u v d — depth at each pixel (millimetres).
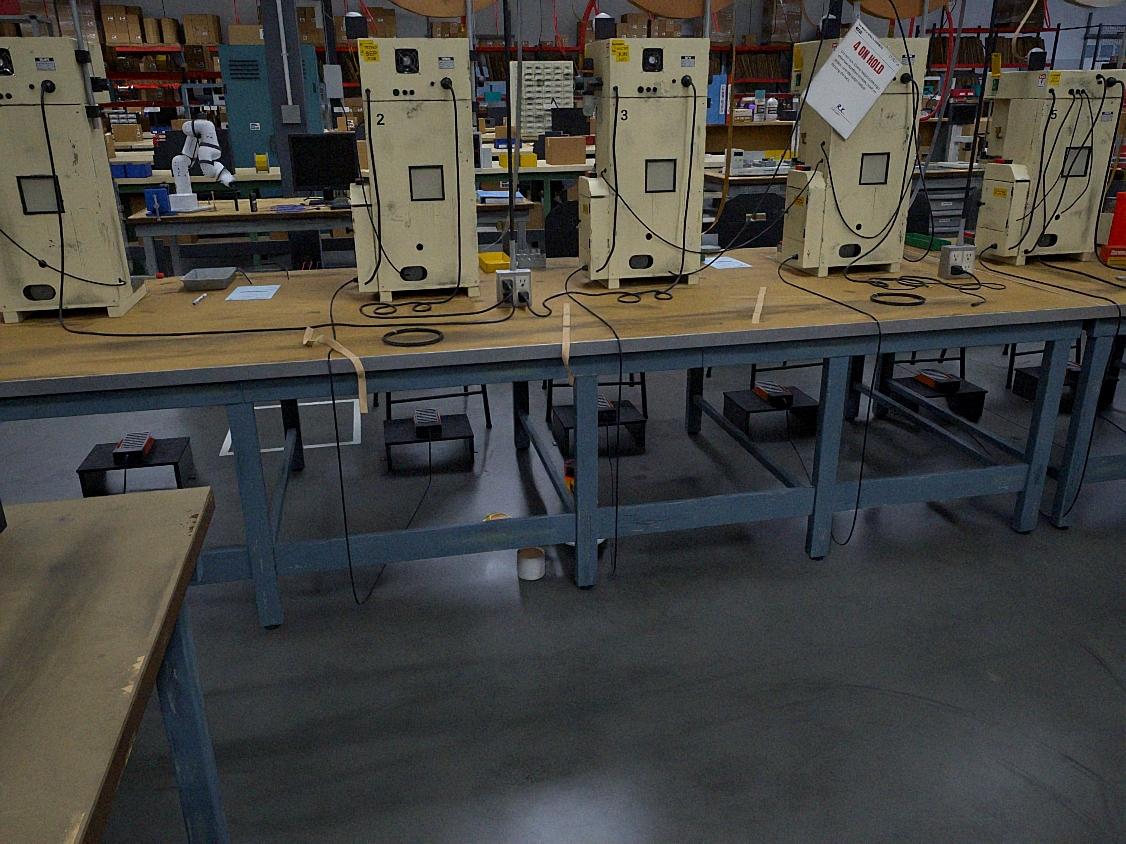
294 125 5638
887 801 1801
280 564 2356
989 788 1832
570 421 3554
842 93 2796
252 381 2161
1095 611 2444
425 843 1713
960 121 5804
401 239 2674
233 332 2395
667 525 2574
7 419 2070
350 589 2594
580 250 2951
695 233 2867
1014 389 4171
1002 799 1804
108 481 3345
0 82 2320
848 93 2801
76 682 778
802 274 3066
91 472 3246
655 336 2314
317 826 1756
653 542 2843
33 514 1093
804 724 2021
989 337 2575
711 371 4568
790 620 2417
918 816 1763
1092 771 1875
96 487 3287
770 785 1845
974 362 4663
